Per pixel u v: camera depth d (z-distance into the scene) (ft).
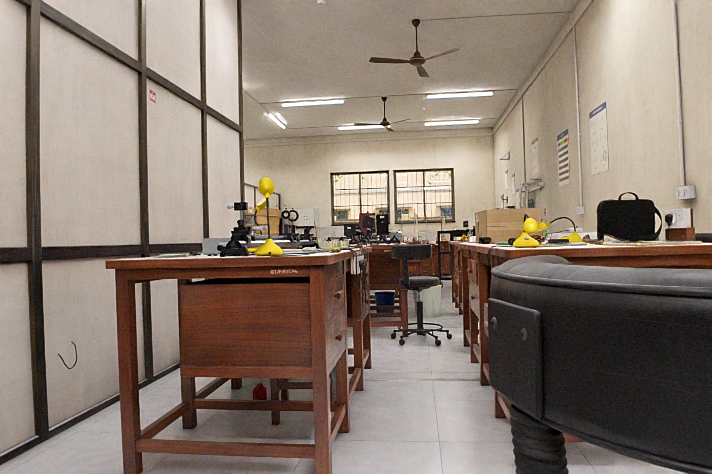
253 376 6.312
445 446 7.292
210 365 6.472
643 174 13.827
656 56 12.760
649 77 13.214
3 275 7.132
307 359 6.348
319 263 6.113
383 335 15.979
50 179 8.165
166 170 12.164
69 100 8.662
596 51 17.024
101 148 9.580
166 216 12.114
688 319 0.920
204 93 14.305
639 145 14.012
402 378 10.868
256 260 6.201
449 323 17.852
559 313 1.148
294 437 7.791
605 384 1.045
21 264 7.488
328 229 41.649
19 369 7.365
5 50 7.216
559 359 1.150
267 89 28.638
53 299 8.163
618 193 15.633
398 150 41.025
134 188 10.725
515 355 1.296
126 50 10.480
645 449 0.983
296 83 27.709
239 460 6.982
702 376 0.905
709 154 10.570
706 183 10.728
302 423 8.394
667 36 12.131
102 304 9.491
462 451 7.097
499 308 1.389
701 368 0.906
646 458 0.978
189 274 6.395
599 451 6.889
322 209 41.727
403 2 18.389
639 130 13.972
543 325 1.198
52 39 8.229
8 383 7.140
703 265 6.365
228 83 16.448
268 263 6.184
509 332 1.329
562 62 21.000
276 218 10.975
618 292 1.031
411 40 22.034
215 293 6.482
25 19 7.611
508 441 7.385
